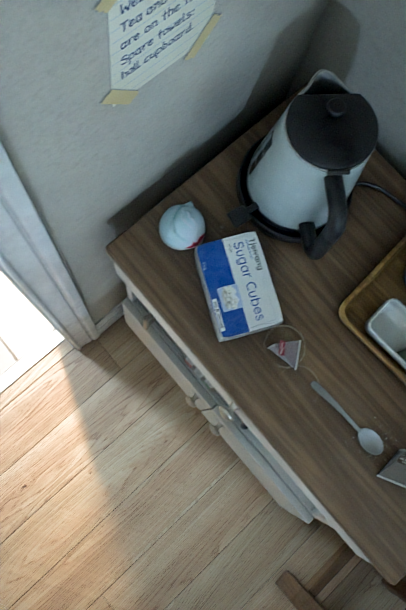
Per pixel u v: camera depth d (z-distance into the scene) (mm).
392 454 878
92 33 522
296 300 931
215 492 1602
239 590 1543
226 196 969
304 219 891
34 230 730
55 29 480
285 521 1593
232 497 1601
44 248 805
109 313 1601
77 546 1550
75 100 592
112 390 1657
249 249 896
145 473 1605
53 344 1677
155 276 928
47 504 1572
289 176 808
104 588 1528
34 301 997
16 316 1695
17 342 1676
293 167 788
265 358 905
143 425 1637
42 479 1587
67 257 970
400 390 903
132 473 1603
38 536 1551
